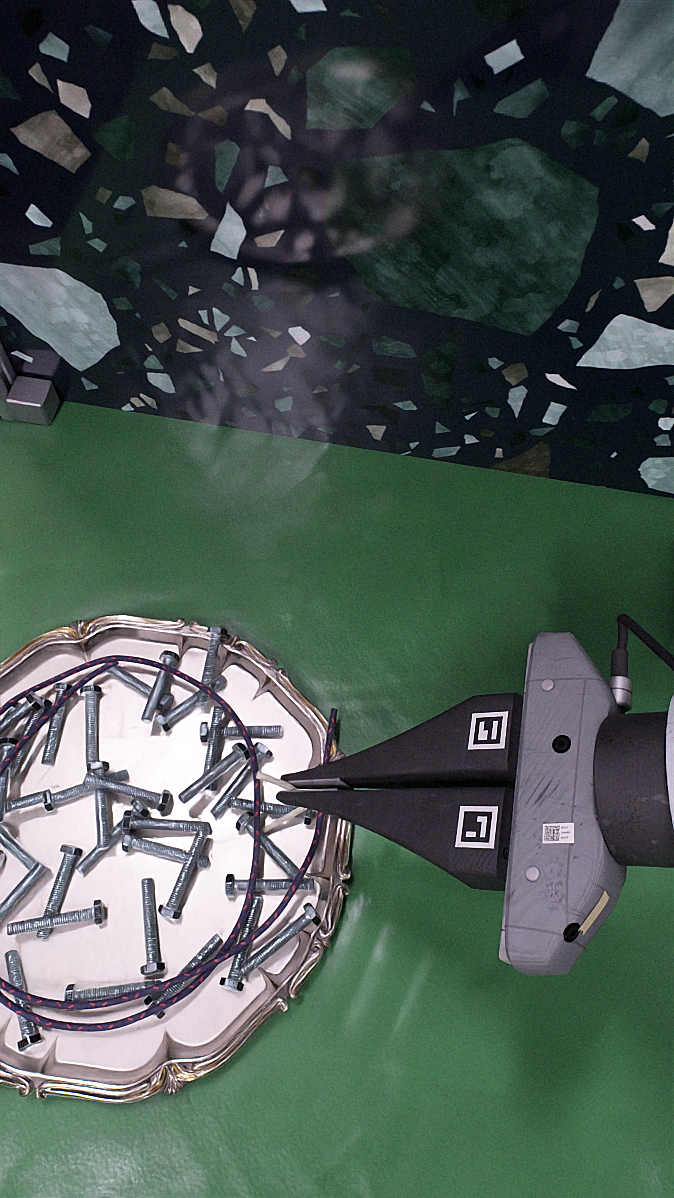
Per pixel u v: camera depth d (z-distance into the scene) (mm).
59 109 431
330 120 411
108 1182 440
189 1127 452
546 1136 455
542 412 579
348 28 370
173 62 398
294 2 364
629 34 352
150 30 386
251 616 588
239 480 639
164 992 470
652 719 316
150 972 472
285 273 505
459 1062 469
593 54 362
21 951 487
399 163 425
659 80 367
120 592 593
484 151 411
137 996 466
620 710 352
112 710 553
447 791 363
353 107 402
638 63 362
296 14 368
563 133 396
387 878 512
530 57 367
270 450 652
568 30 355
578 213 433
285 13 368
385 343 545
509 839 344
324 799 408
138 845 506
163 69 402
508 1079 466
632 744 309
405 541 619
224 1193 439
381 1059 469
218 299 535
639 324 493
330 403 611
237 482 638
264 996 475
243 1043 457
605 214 431
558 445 609
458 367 553
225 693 561
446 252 470
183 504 628
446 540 620
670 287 465
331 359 568
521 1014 481
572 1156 451
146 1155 445
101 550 608
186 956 488
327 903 493
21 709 530
